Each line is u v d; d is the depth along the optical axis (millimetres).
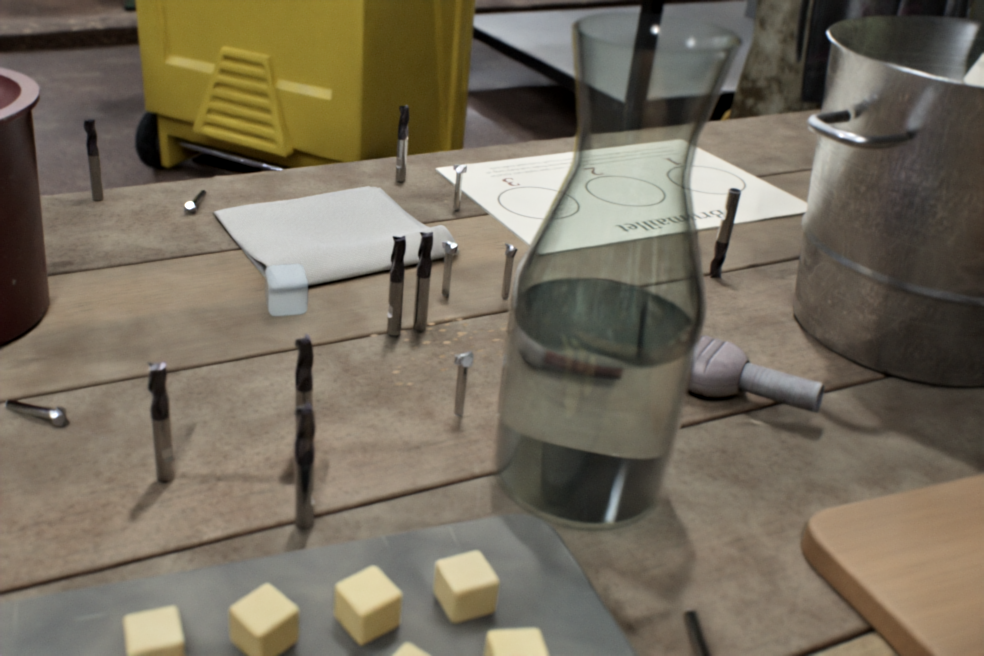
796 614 448
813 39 2060
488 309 696
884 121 569
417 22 2504
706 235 825
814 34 2054
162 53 2668
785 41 2289
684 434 570
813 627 441
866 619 444
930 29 678
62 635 401
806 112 1151
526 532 465
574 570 444
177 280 720
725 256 745
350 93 2380
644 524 499
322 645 401
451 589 407
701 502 516
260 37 2485
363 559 446
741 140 1051
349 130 2429
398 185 902
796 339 673
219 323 666
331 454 542
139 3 2637
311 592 427
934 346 607
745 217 856
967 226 560
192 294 702
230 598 422
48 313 670
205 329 658
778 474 539
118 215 821
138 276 724
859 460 553
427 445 552
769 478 536
